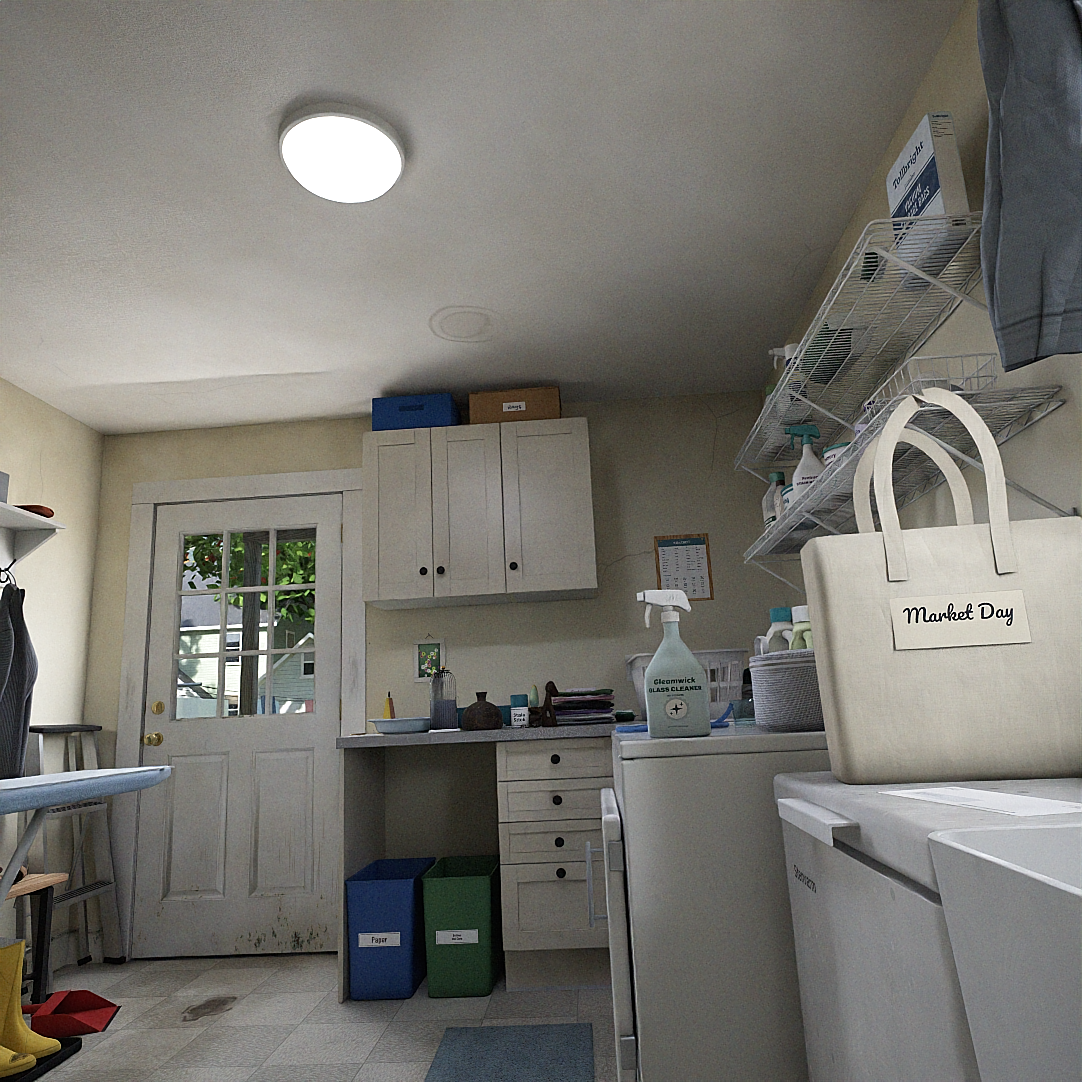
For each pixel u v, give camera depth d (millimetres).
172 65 1735
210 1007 2742
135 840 3449
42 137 1925
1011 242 562
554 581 3248
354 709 3494
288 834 3421
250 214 2253
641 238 2461
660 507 3614
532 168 2120
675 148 2071
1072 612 1028
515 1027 2425
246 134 1948
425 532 3326
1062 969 428
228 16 1622
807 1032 1151
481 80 1818
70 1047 2382
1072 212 542
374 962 2756
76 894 3138
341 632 3593
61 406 3504
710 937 1275
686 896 1290
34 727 3134
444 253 2489
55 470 3490
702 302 2872
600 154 2079
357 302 2755
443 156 2058
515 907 2754
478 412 3441
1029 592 1041
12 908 3083
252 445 3805
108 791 1469
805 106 1946
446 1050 2283
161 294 2644
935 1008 689
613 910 1392
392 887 2796
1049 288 543
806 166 2166
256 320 2844
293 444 3792
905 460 1808
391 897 2790
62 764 3421
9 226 2254
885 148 2110
